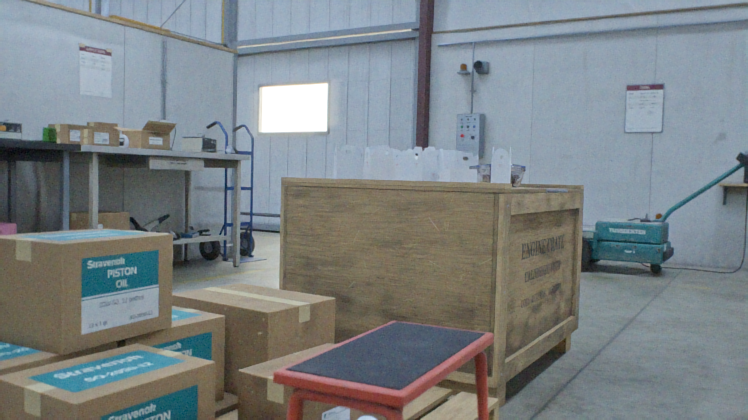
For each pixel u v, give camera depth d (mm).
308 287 2510
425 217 2253
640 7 6572
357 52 8220
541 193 2460
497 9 7319
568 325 2910
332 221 2446
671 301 4383
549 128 7017
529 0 7142
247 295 2077
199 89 5889
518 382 2522
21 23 4456
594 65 6763
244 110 9169
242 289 2187
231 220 6326
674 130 6404
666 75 6424
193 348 1775
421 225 2262
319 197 2472
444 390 2016
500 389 2226
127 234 1649
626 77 6610
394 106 7981
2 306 1500
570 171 6920
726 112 6172
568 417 2155
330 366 947
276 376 918
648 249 5537
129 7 10287
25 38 4486
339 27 8342
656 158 6494
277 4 8825
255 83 9056
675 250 6433
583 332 3401
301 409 922
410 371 932
